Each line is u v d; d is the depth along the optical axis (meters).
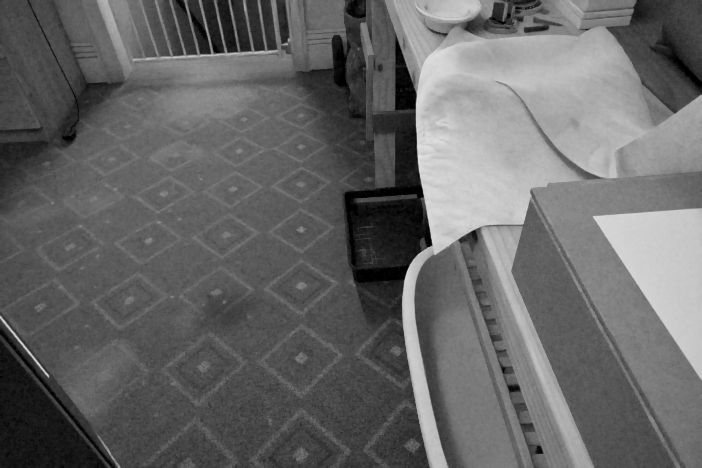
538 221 0.301
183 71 2.448
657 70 0.563
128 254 1.537
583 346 0.257
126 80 2.396
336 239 1.549
